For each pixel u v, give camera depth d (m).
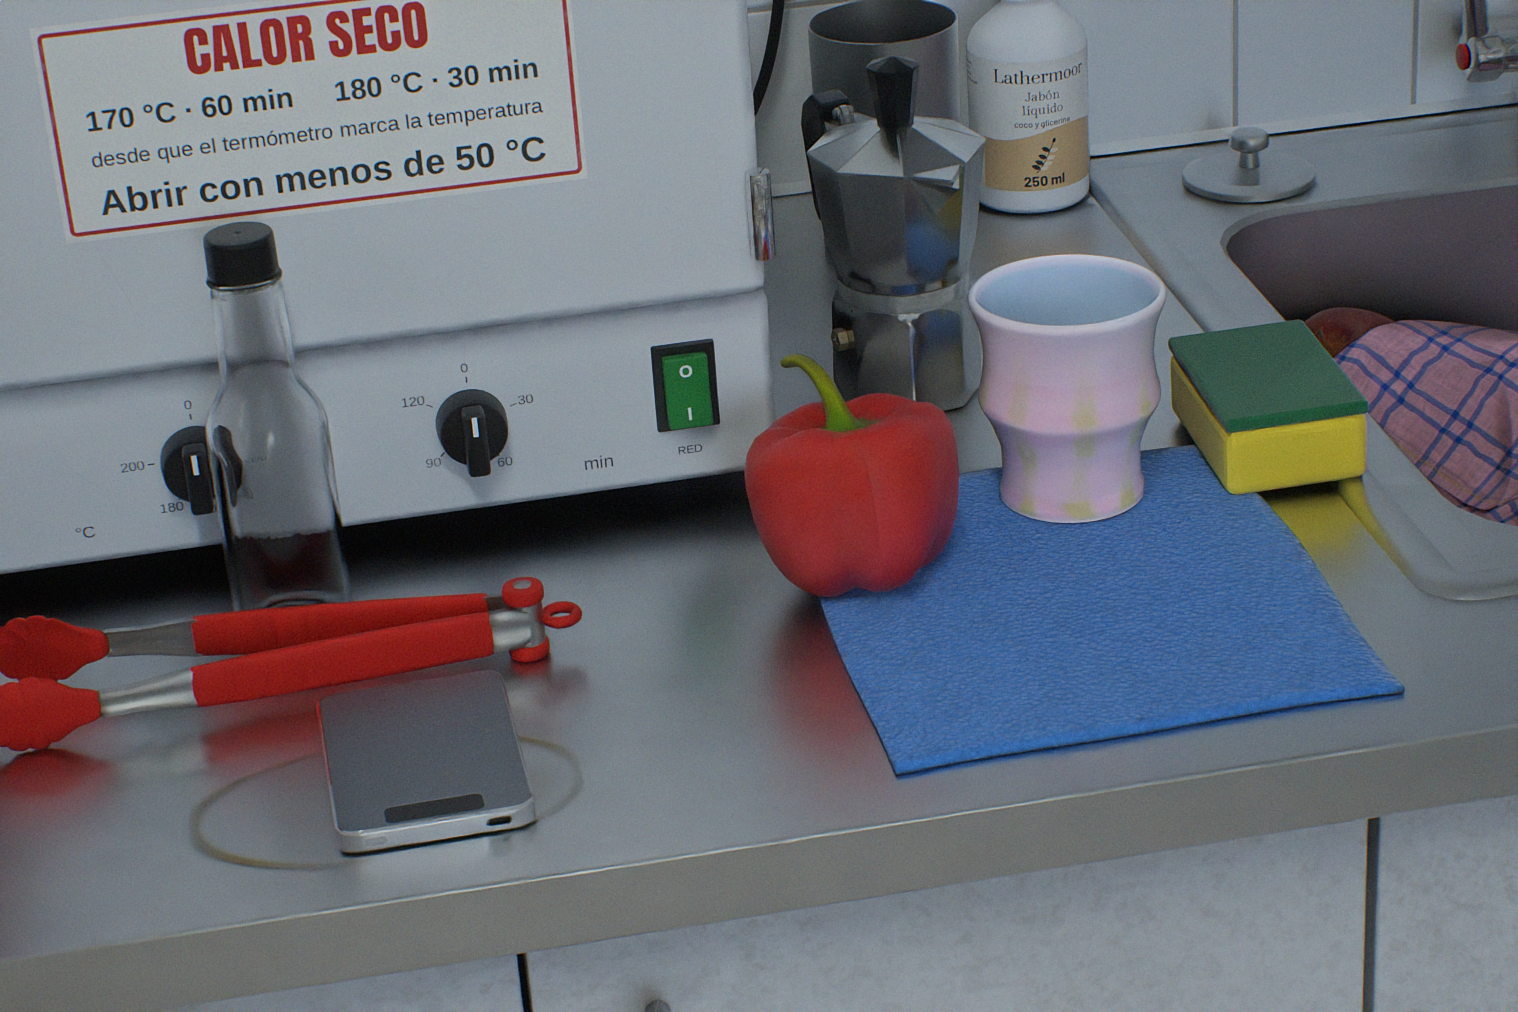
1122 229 1.532
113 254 1.173
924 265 1.320
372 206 1.183
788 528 1.174
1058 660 1.146
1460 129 1.625
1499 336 1.507
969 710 1.116
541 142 1.184
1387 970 1.174
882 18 1.508
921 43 1.444
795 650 1.170
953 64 1.466
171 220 1.171
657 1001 1.118
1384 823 1.145
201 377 1.214
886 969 1.132
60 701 1.131
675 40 1.177
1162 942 1.149
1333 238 1.551
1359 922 1.162
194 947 1.028
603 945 1.105
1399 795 1.091
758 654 1.169
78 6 1.130
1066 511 1.241
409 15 1.153
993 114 1.541
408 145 1.175
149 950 1.025
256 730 1.142
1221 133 1.639
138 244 1.173
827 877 1.062
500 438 1.232
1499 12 1.641
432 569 1.251
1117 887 1.135
